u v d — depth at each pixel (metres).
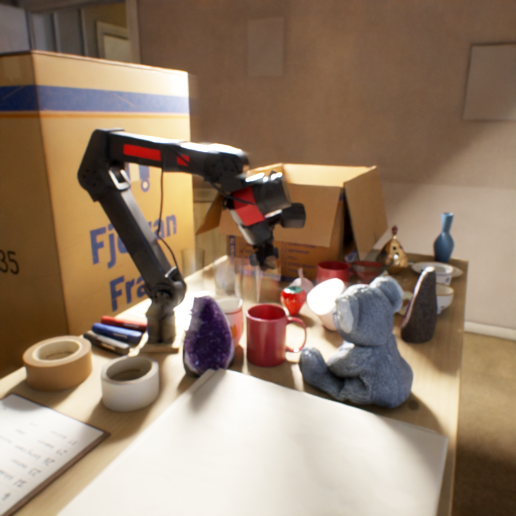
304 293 1.061
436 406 0.744
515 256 2.468
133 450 0.606
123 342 0.952
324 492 0.539
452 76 2.369
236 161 0.780
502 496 1.514
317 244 1.155
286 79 2.753
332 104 2.673
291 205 0.859
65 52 4.027
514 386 2.134
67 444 0.652
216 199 1.335
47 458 0.625
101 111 1.160
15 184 1.092
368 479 0.558
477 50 2.290
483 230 2.502
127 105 1.242
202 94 3.026
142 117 1.303
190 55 2.989
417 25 2.376
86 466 0.617
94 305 1.227
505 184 2.396
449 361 0.881
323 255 1.224
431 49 2.378
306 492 0.539
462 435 1.807
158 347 0.910
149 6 3.024
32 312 1.196
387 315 0.725
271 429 0.645
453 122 2.425
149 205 1.381
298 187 1.198
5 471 0.601
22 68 0.981
